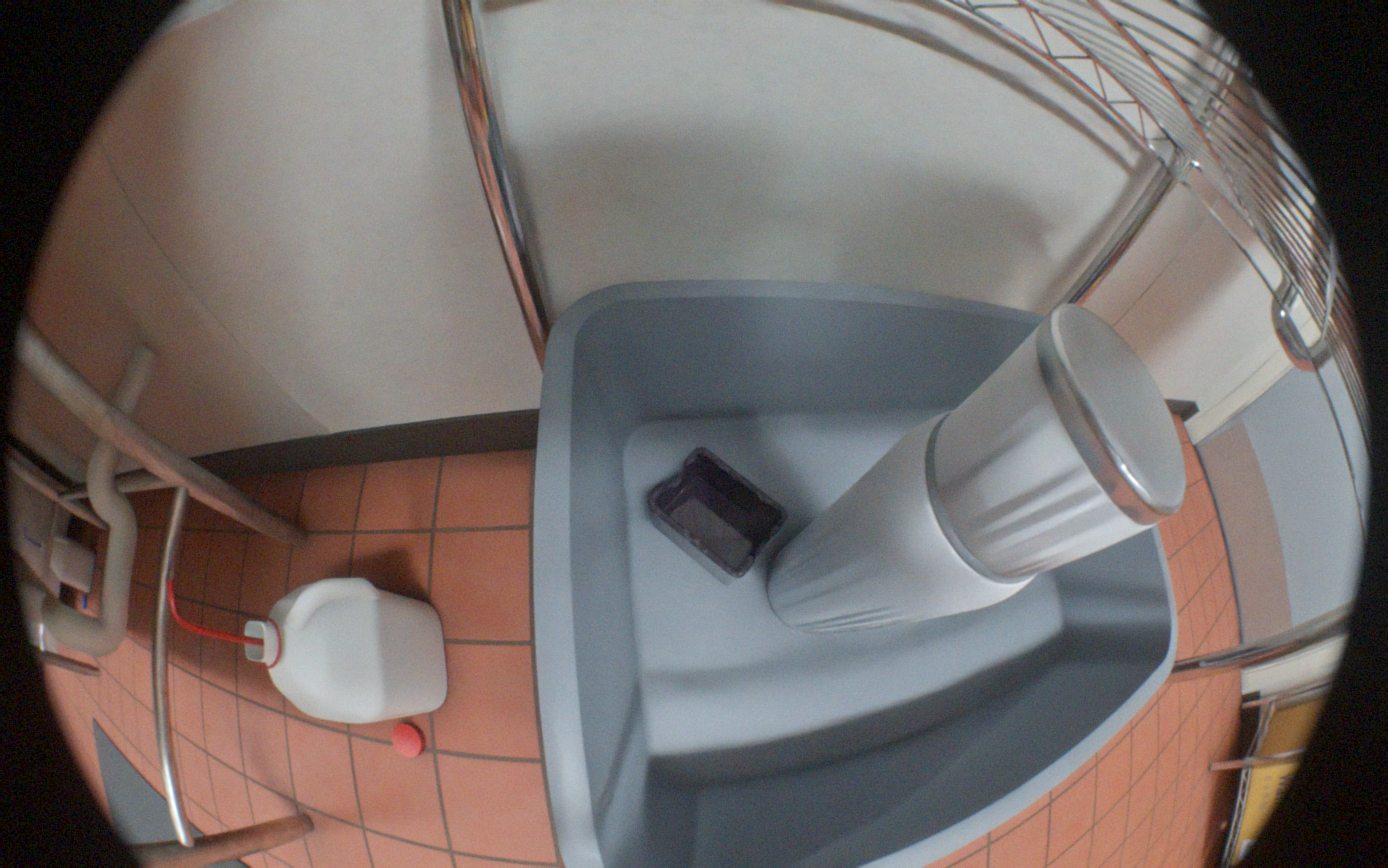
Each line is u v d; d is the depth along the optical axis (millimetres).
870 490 162
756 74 176
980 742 208
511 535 506
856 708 278
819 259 323
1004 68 138
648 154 225
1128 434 60
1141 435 61
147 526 391
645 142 217
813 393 370
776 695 283
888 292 292
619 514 316
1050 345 73
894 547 140
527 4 117
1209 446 644
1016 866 285
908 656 298
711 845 167
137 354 166
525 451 560
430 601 456
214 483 282
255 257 192
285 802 266
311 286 245
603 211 263
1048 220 255
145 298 138
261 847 147
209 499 274
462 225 247
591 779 147
